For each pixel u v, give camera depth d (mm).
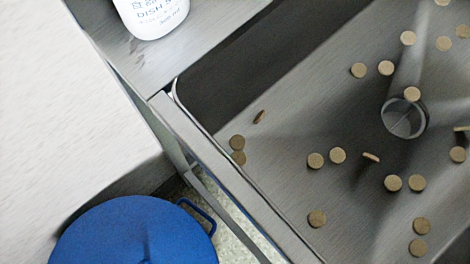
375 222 661
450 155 687
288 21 562
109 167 833
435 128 705
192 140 431
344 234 656
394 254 647
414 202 670
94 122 666
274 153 693
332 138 700
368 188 676
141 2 397
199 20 470
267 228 405
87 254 819
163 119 438
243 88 636
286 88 726
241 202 413
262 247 1227
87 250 822
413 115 750
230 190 416
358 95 722
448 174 682
